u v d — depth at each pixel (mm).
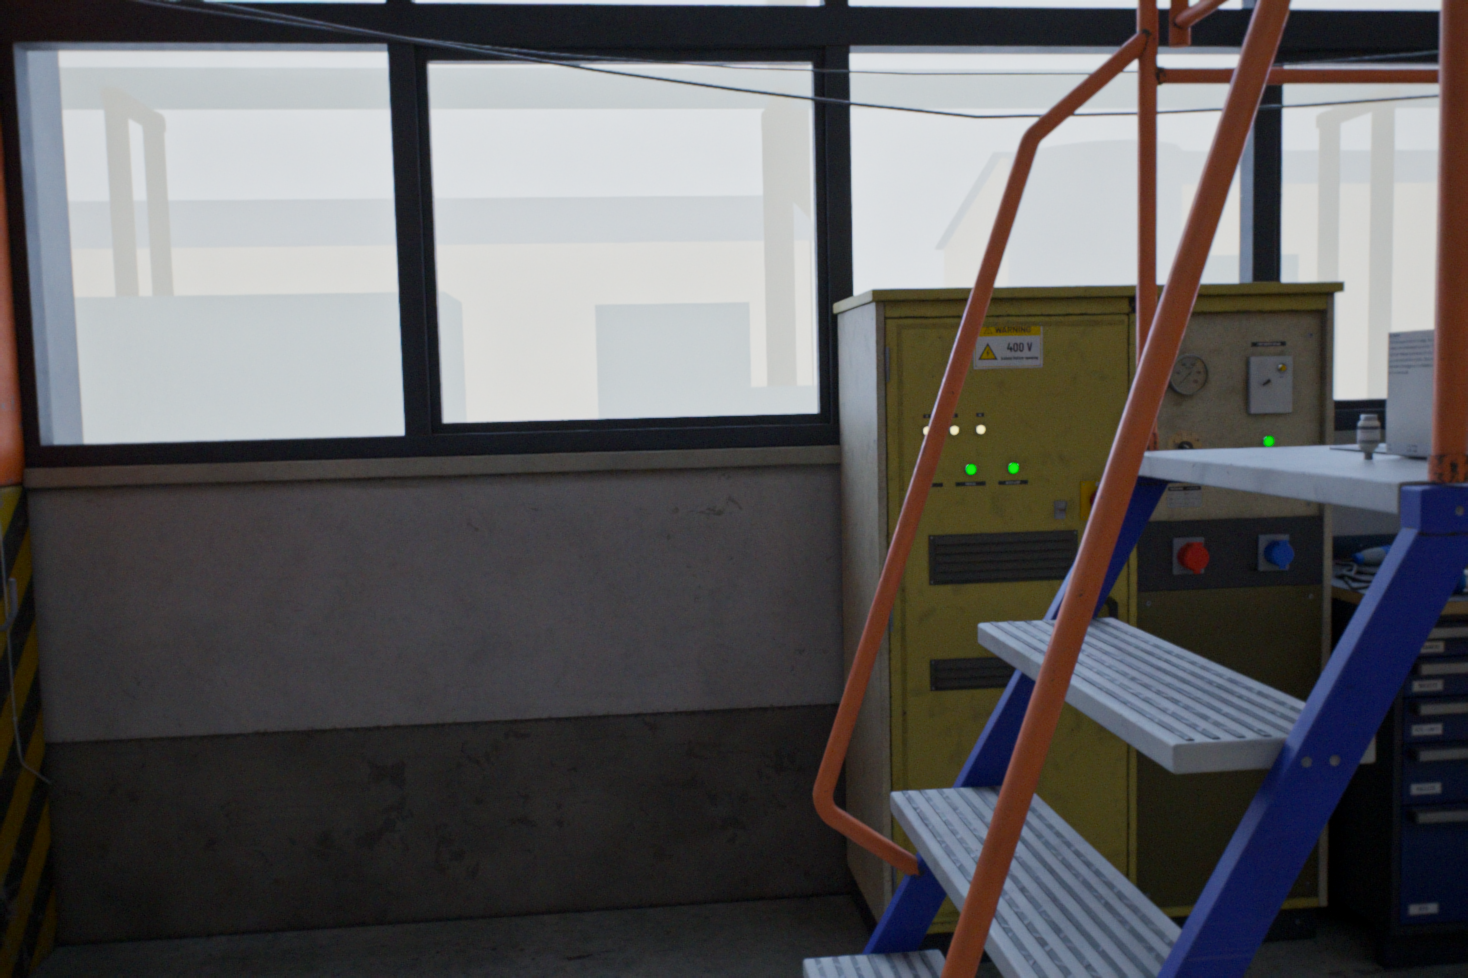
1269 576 3019
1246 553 3009
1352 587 2989
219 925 3306
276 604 3257
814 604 3405
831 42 3280
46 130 3340
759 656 3401
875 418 2899
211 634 3246
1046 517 2946
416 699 3314
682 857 3421
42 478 3140
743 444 3337
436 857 3351
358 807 3320
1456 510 1047
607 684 3363
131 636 3226
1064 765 2998
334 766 3305
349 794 3315
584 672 3354
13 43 3081
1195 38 3380
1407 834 2886
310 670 3279
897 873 2975
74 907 3263
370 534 3268
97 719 3233
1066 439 2936
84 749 3235
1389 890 2899
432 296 3248
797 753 3432
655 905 3424
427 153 3219
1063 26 3340
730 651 3391
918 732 2954
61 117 3436
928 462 1614
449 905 3365
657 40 3234
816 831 3455
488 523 3298
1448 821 2894
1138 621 2994
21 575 3115
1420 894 2901
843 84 3296
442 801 3342
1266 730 1103
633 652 3364
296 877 3317
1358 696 1054
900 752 2953
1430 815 2856
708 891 3436
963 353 1608
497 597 3315
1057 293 2887
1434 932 2912
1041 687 1031
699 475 3346
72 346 3460
